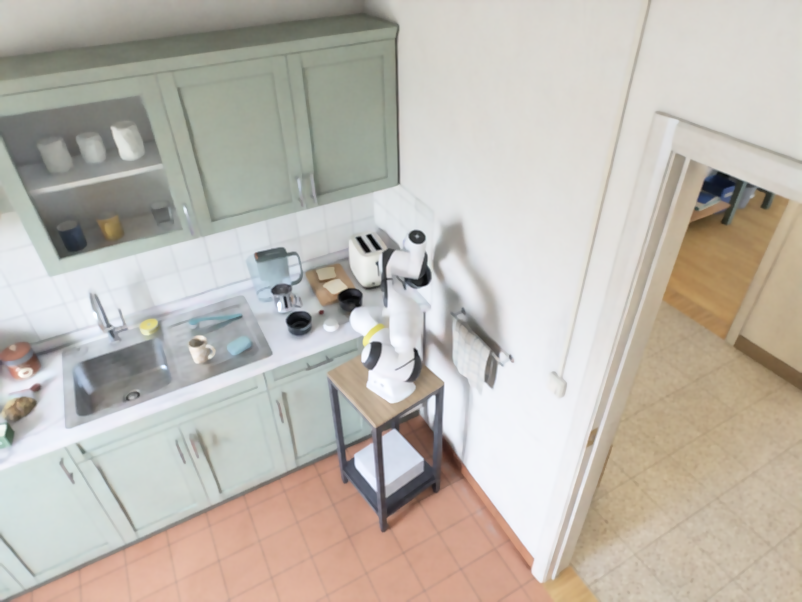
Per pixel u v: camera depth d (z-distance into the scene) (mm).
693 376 3453
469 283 2231
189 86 1878
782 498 2763
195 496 2570
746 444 3031
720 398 3302
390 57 2175
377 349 1811
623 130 1321
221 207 2167
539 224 1714
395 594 2425
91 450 2146
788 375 3385
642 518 2692
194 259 2549
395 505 2627
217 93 1935
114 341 2439
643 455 2986
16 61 1775
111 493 2307
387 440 2795
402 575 2492
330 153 2278
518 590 2429
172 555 2587
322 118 2178
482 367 2196
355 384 2338
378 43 2120
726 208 4890
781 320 3334
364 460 2700
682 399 3302
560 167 1553
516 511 2482
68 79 1684
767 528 2638
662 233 1362
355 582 2471
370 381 2335
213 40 1966
